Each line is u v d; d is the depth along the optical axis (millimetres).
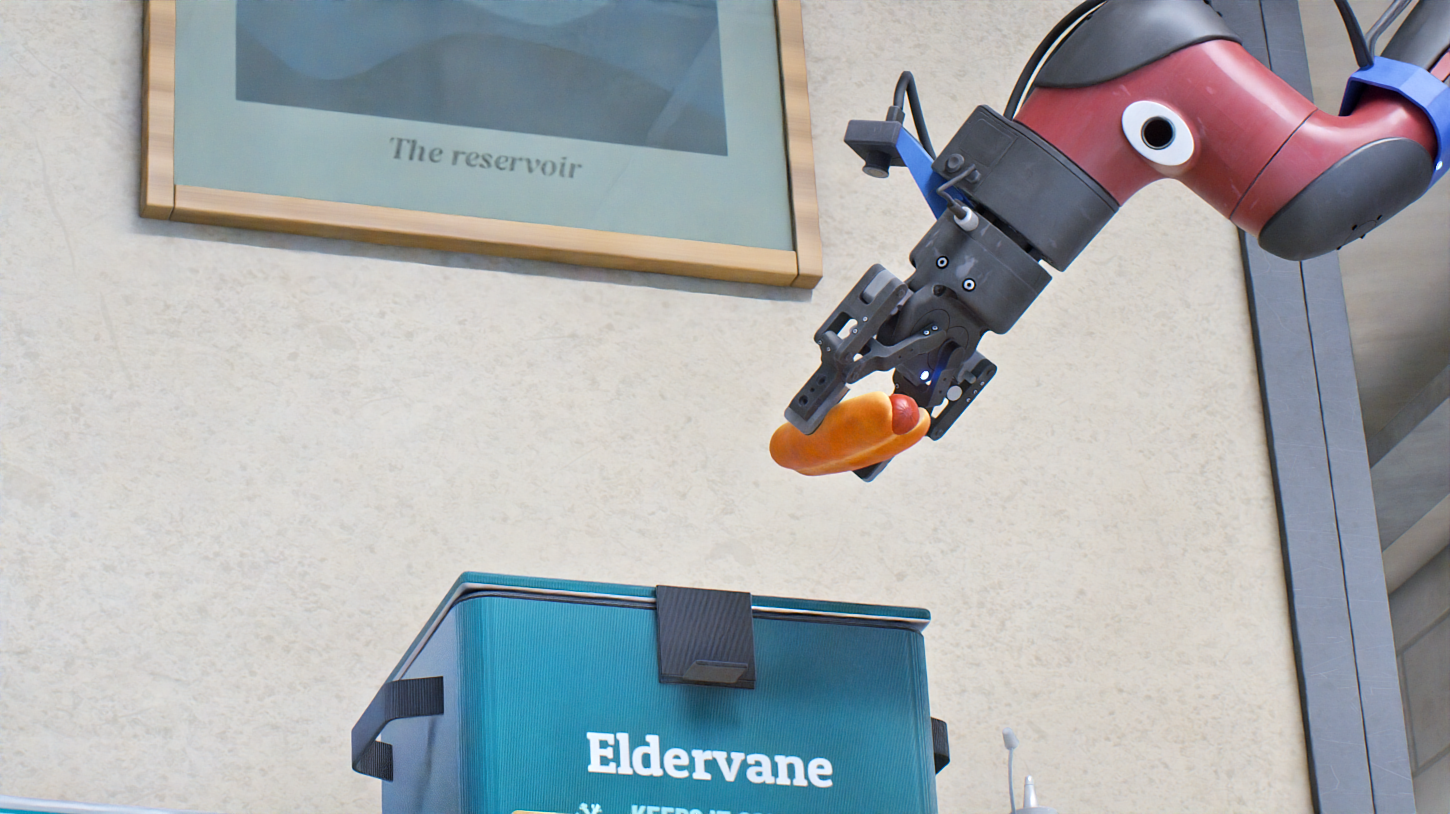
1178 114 2257
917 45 3007
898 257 2900
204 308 2741
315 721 2595
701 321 2830
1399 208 2271
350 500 2688
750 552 2740
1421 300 5022
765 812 2288
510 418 2751
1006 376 2867
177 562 2633
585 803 2264
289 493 2680
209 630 2612
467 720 2286
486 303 2796
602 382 2784
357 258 2791
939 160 2326
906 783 2319
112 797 2533
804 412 2273
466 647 2310
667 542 2728
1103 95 2267
